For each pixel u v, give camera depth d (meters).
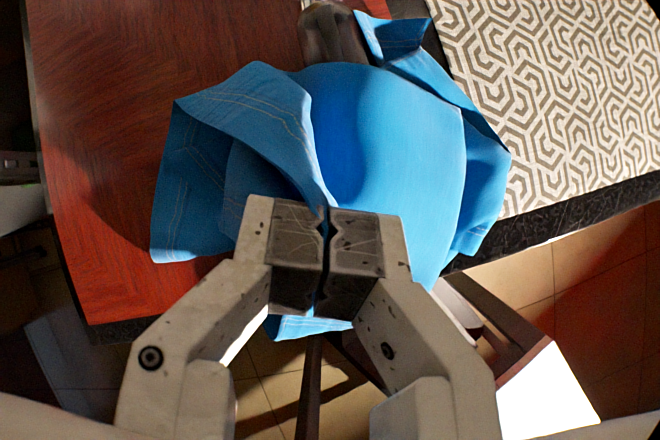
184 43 0.203
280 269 0.053
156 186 0.215
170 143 0.211
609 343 1.129
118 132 0.212
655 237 1.060
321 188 0.074
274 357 1.155
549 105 0.203
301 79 0.178
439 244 0.187
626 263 1.079
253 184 0.115
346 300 0.060
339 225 0.061
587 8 0.190
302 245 0.056
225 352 0.053
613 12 0.189
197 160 0.203
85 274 0.227
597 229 1.065
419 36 0.187
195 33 0.202
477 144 0.184
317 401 0.560
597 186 0.210
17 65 0.552
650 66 0.194
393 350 0.055
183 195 0.213
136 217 0.219
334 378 1.161
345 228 0.060
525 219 0.216
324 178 0.163
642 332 1.120
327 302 0.061
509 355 0.308
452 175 0.177
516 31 0.197
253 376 1.168
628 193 0.210
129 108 0.209
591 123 0.203
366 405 1.175
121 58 0.204
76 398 1.232
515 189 0.212
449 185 0.177
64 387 1.227
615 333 1.122
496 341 0.811
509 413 0.283
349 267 0.055
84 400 1.231
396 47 0.198
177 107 0.204
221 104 0.141
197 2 0.198
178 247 0.203
